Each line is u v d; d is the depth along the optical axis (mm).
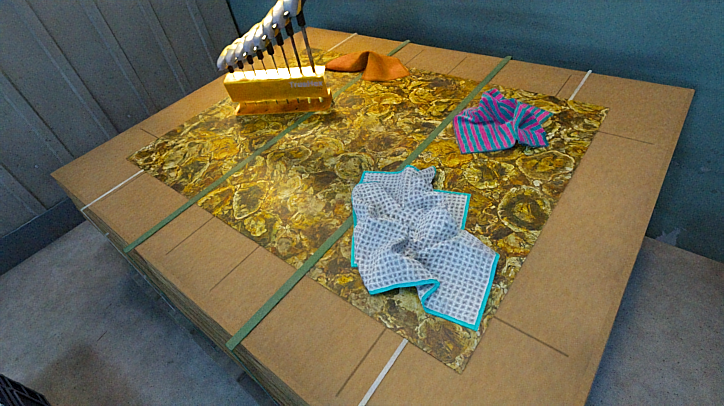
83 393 1094
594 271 546
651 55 903
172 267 667
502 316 518
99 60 1490
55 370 1159
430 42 1260
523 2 1008
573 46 997
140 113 1677
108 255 1480
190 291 624
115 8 1470
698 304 1025
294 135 907
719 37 809
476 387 460
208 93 1138
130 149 972
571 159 714
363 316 548
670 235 1146
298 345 530
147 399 1055
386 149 817
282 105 1012
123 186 861
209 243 695
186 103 1112
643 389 903
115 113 1600
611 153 712
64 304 1337
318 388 485
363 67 1082
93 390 1097
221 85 1165
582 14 940
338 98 1002
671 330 988
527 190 674
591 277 540
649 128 747
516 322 510
